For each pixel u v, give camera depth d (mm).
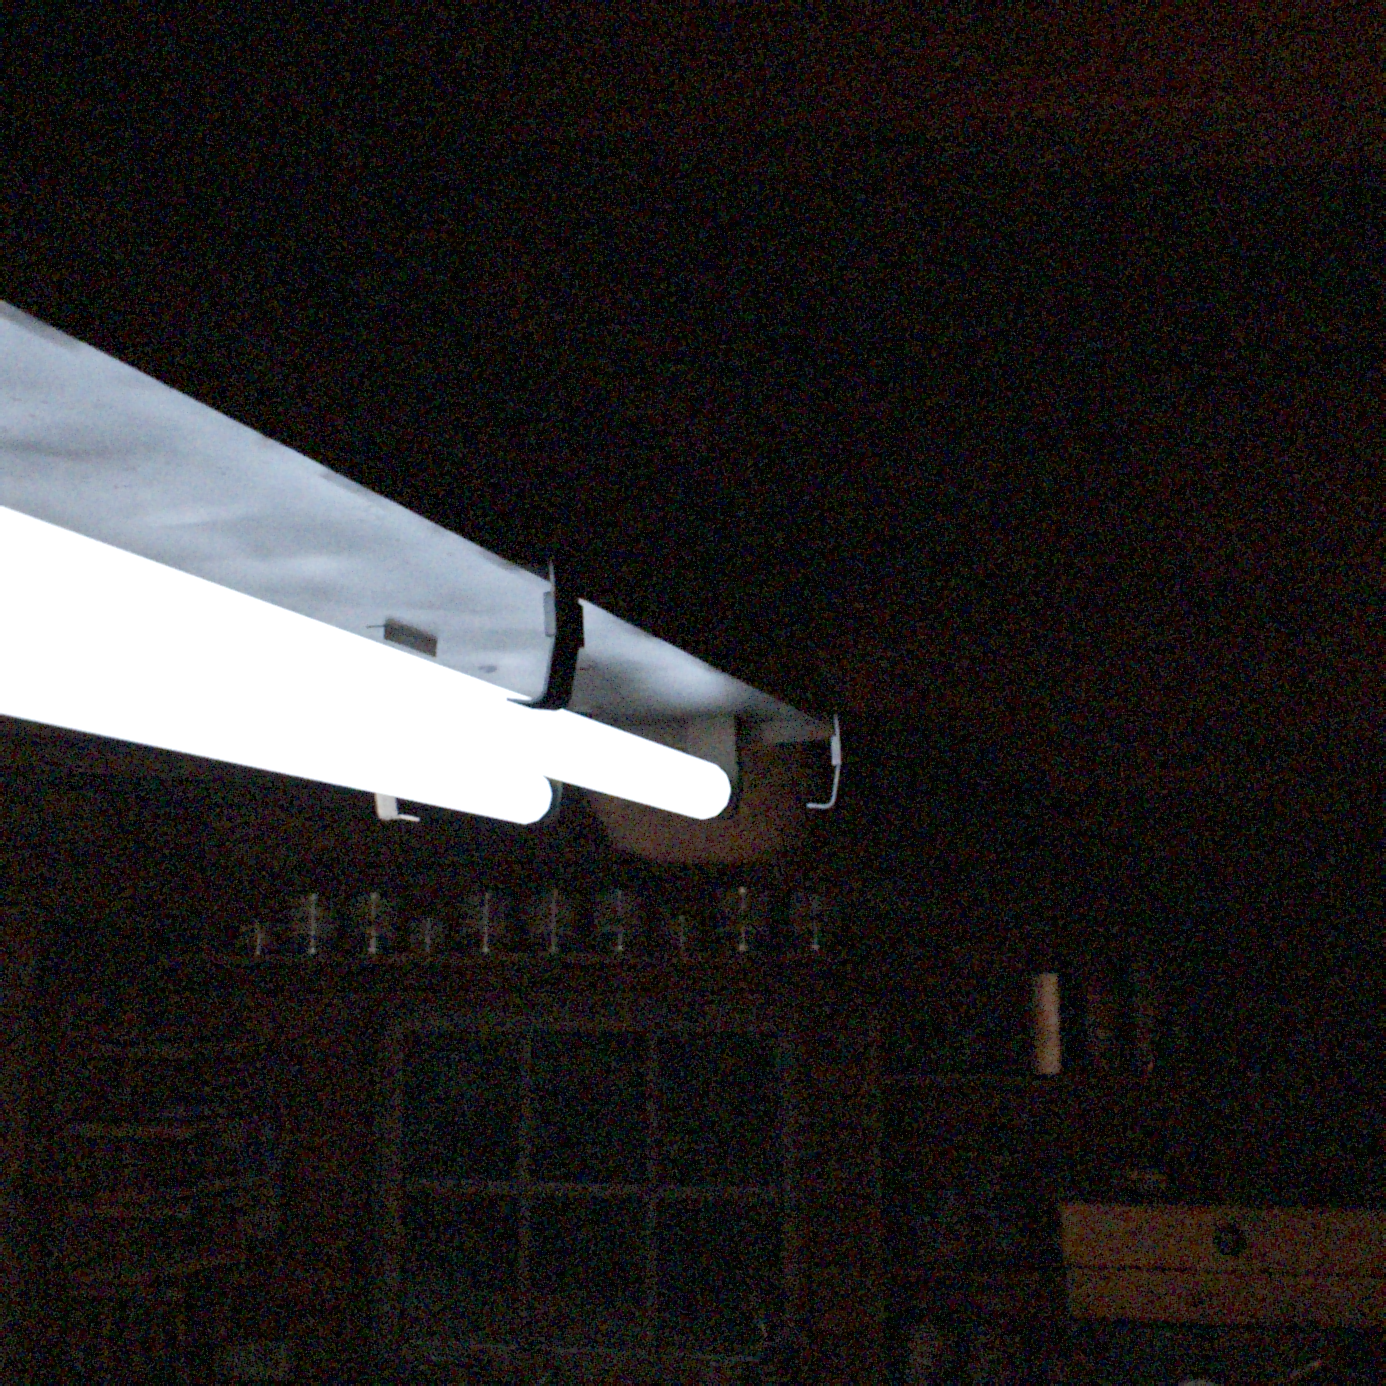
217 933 4398
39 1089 3840
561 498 736
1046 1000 3713
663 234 1051
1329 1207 1843
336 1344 4203
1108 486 1206
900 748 2569
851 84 574
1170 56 550
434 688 724
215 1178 4003
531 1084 4278
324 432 529
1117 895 3882
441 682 732
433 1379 4222
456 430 652
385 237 594
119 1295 3803
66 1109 3880
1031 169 597
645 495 924
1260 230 983
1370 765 2410
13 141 440
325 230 571
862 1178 3948
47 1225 3845
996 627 1884
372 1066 4343
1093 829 3797
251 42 520
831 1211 3956
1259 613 1820
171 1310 4252
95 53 470
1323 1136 3728
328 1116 4276
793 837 1901
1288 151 571
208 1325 4287
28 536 505
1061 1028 3701
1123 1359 1909
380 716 697
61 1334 3872
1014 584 1239
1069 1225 1904
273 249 585
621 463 894
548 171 627
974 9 567
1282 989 3787
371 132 583
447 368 722
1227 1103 3779
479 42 609
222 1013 4372
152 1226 4179
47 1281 3834
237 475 587
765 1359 3965
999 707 1874
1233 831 3086
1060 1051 3695
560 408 826
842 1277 3933
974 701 1881
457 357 731
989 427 1230
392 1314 4287
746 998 4050
